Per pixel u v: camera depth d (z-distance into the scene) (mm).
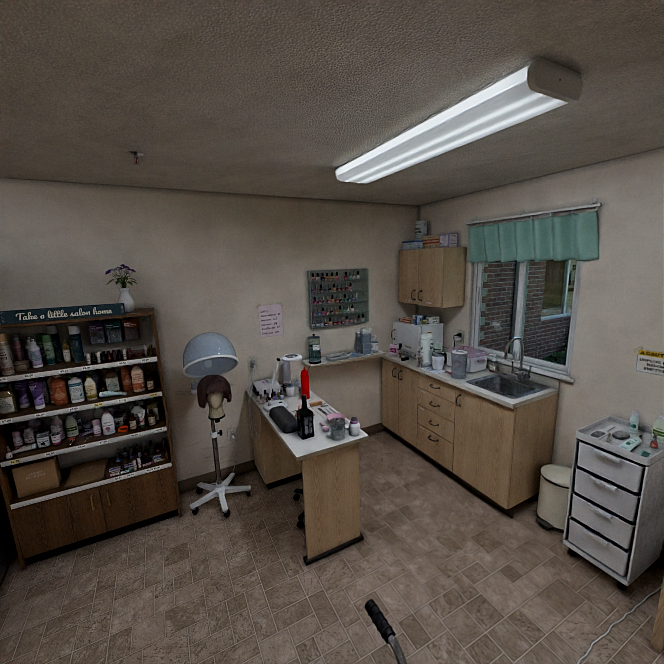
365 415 3607
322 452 1979
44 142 1489
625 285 2031
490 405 2396
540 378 2543
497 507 2532
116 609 1865
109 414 2282
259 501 2685
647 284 1939
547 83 988
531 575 1993
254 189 2528
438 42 883
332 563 2111
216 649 1656
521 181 2516
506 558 2111
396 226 3404
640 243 1945
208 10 750
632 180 1944
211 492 2640
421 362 3048
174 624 1777
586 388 2287
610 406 2174
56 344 2214
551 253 2413
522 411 2274
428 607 1827
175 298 2573
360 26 814
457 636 1682
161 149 1619
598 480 1881
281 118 1314
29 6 724
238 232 2708
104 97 1115
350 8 756
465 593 1897
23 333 2179
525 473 2415
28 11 737
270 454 2757
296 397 2761
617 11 789
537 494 2673
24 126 1319
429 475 2948
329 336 3248
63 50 871
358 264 3270
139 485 2369
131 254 2396
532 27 836
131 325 2381
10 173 1939
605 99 1233
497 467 2405
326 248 3087
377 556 2152
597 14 797
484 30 842
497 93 1062
